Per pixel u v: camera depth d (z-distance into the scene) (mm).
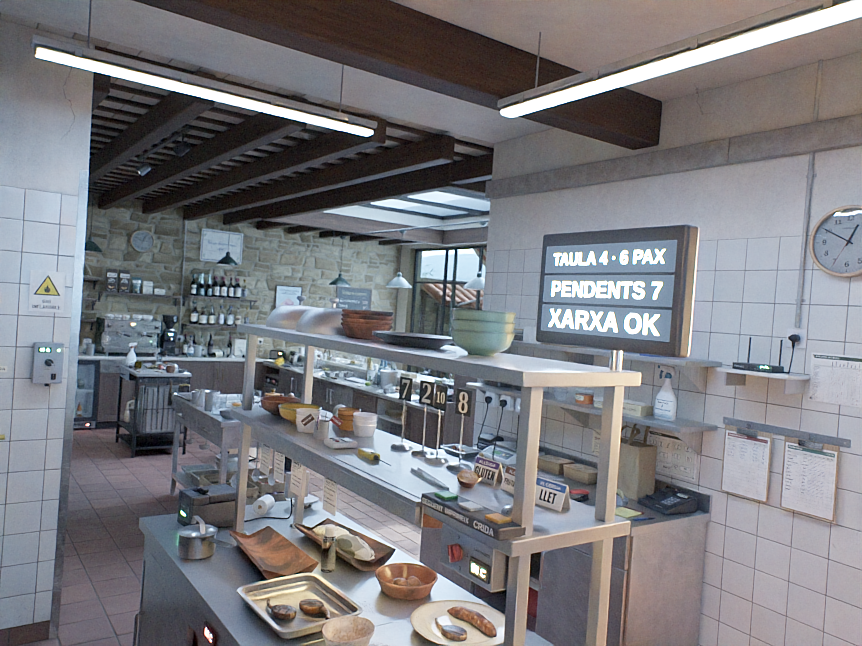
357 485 1719
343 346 1861
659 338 1306
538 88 2844
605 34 2894
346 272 11148
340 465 1797
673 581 3223
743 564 3216
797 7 1986
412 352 1589
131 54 3565
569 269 1503
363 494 1693
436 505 1443
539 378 1296
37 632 3465
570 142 4236
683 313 1275
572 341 1487
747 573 3198
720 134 3413
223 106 4402
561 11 2707
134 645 2620
